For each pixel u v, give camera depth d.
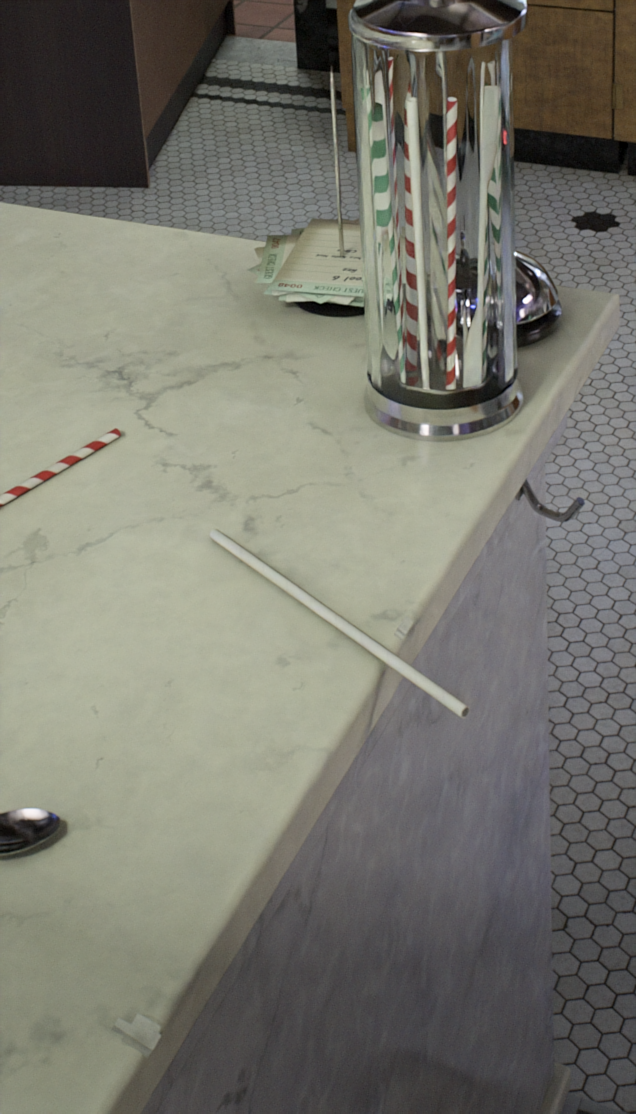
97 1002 0.764
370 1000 1.104
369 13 1.044
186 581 1.009
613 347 3.124
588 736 2.290
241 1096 0.945
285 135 4.014
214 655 0.952
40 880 0.824
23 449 1.138
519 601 1.286
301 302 1.275
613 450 2.846
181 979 0.772
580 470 2.803
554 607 2.516
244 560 1.017
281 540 1.037
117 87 3.728
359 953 1.077
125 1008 0.760
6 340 1.262
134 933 0.794
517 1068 1.427
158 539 1.045
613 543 2.636
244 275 1.326
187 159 3.930
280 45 4.512
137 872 0.825
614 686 2.369
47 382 1.208
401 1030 1.163
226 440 1.133
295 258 1.285
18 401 1.189
